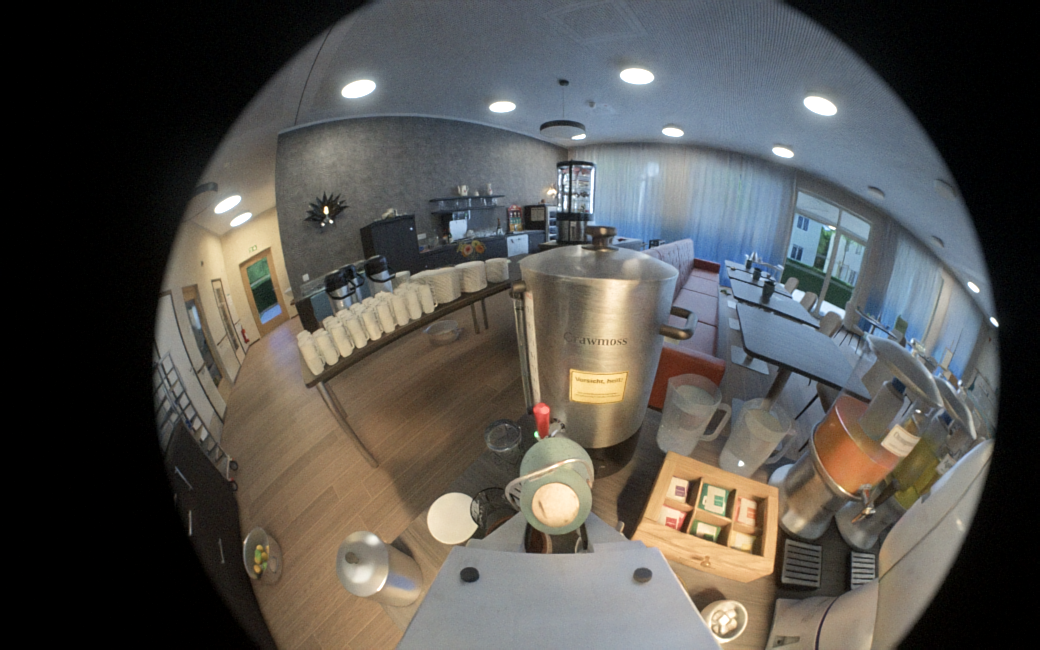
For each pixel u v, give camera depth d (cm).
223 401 102.2
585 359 33.1
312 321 207.0
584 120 320.8
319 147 106.7
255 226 178.6
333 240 196.5
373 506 99.3
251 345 271.3
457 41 66.8
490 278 179.2
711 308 236.8
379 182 214.7
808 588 22.2
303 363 85.1
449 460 134.1
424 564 32.6
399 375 201.2
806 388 197.8
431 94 152.8
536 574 6.0
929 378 10.8
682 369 123.4
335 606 44.0
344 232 206.1
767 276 309.8
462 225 350.7
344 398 168.7
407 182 252.0
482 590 5.0
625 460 51.1
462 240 349.8
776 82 74.5
